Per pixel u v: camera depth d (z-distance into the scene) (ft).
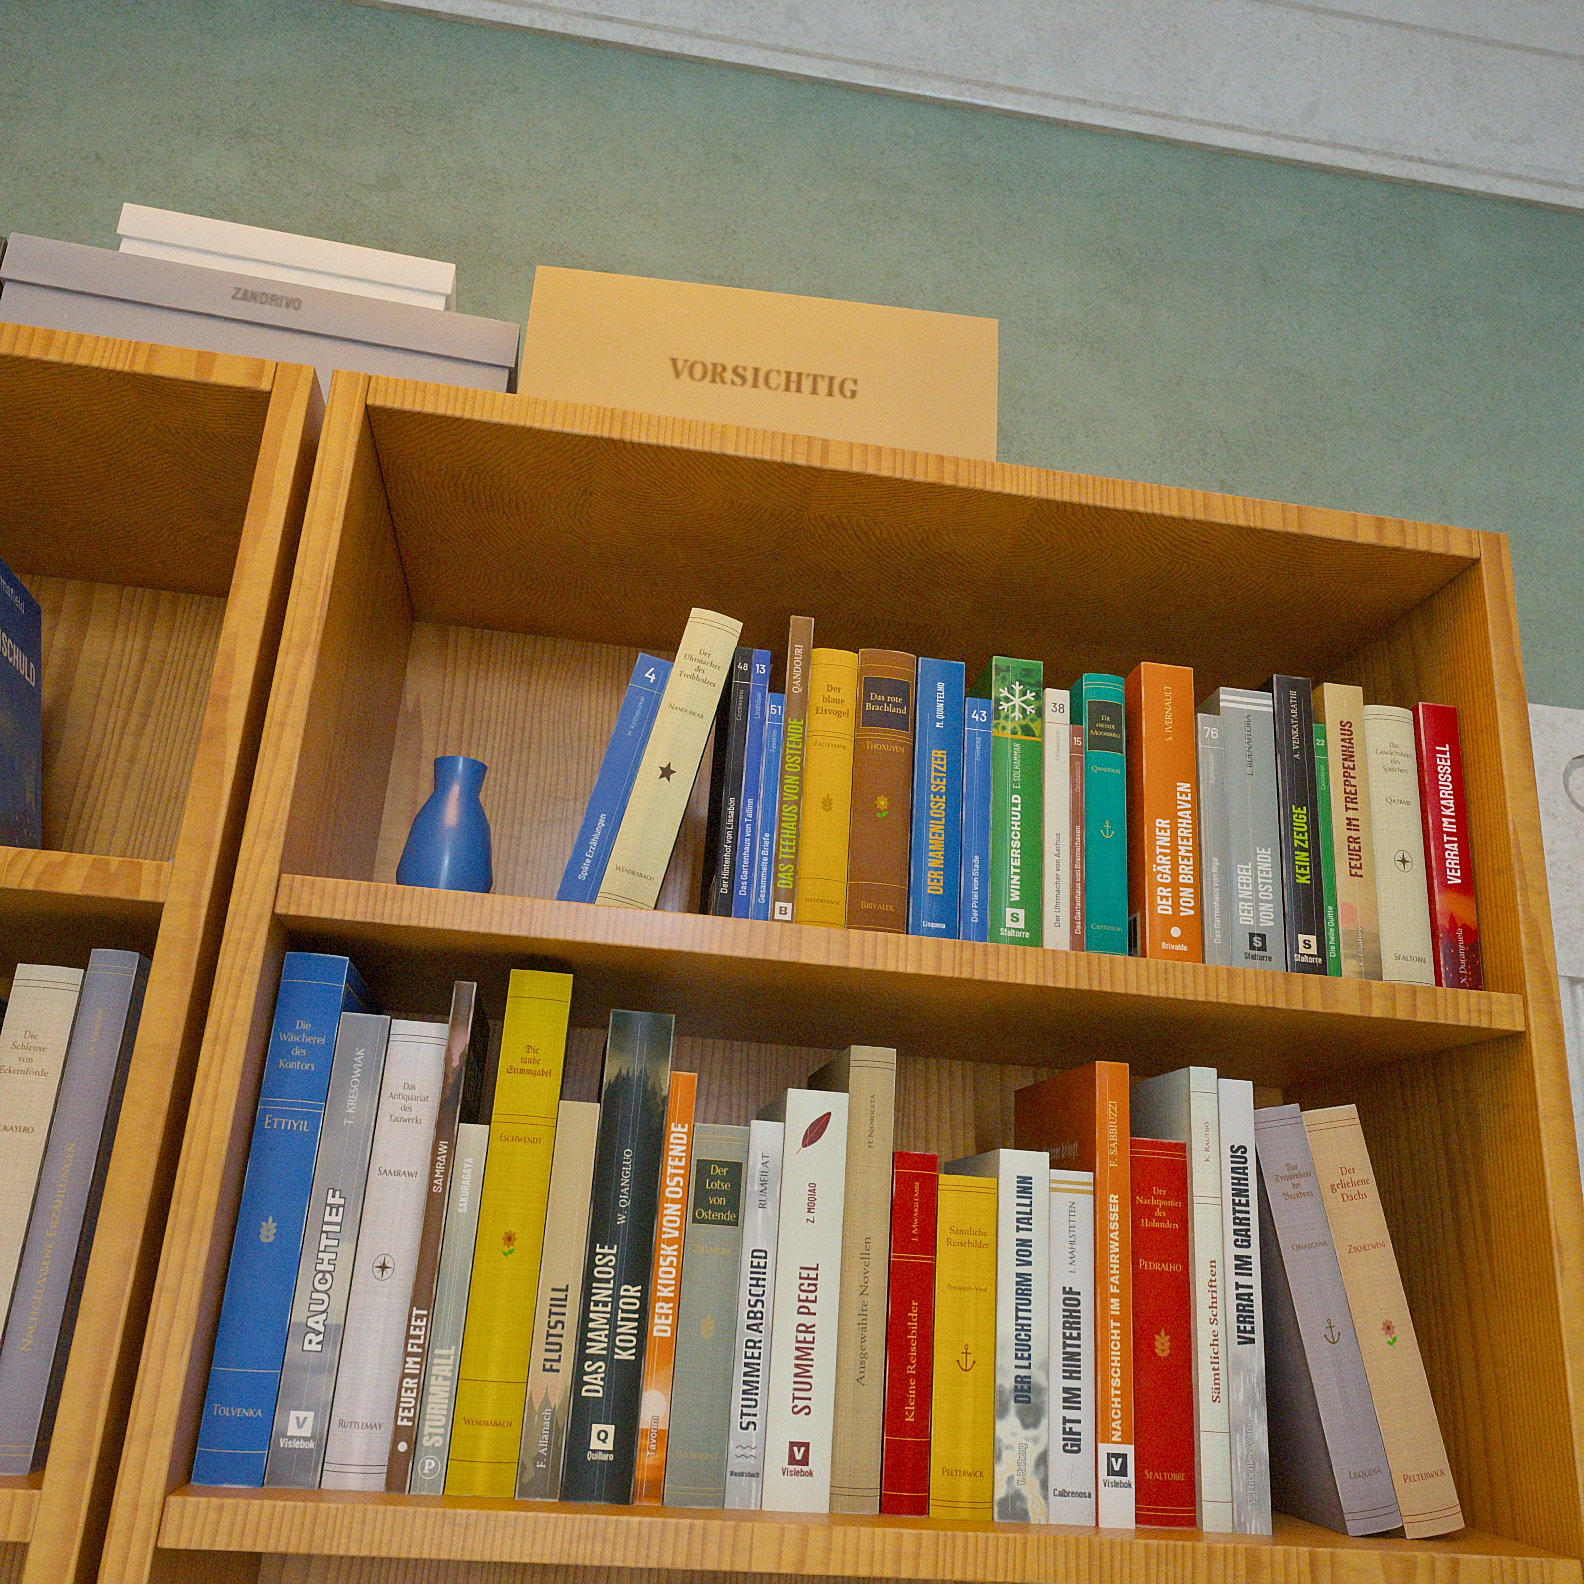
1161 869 2.847
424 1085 2.512
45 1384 2.290
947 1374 2.486
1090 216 4.578
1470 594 3.068
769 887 2.703
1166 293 4.528
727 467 2.888
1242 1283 2.607
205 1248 2.253
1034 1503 2.443
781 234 4.373
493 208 4.243
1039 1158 2.628
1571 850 3.993
